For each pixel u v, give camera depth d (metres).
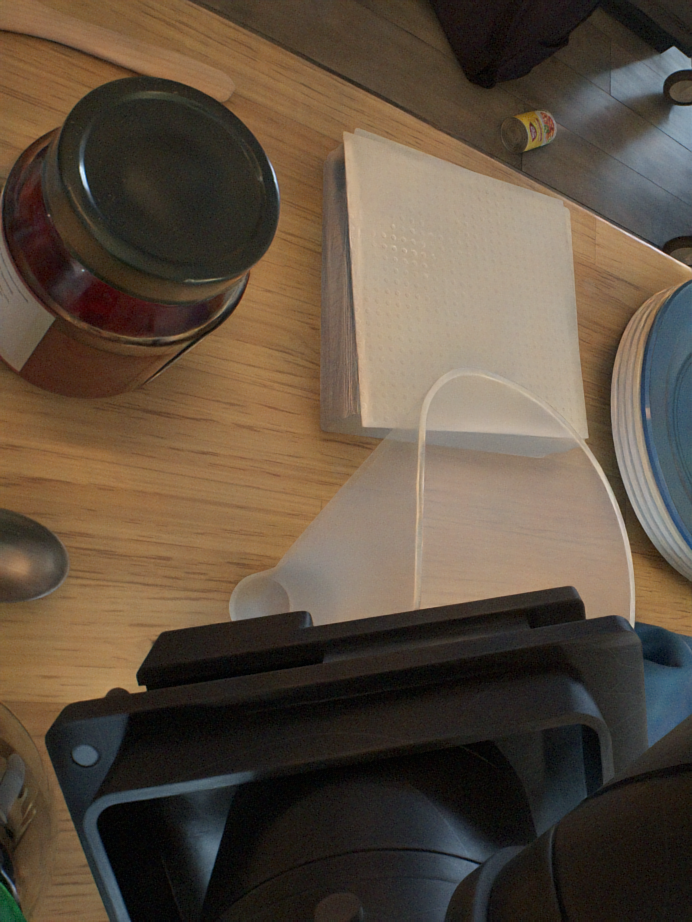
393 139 0.389
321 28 1.453
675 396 0.471
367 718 0.134
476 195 0.380
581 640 0.148
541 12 1.512
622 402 0.440
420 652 0.147
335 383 0.333
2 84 0.270
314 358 0.344
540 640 0.148
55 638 0.261
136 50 0.299
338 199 0.345
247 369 0.322
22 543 0.256
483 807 0.126
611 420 0.444
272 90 0.346
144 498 0.287
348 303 0.331
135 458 0.287
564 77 1.919
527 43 1.568
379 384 0.328
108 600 0.274
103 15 0.298
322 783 0.122
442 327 0.354
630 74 2.110
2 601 0.244
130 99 0.197
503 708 0.134
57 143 0.184
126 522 0.282
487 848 0.116
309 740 0.129
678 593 0.490
